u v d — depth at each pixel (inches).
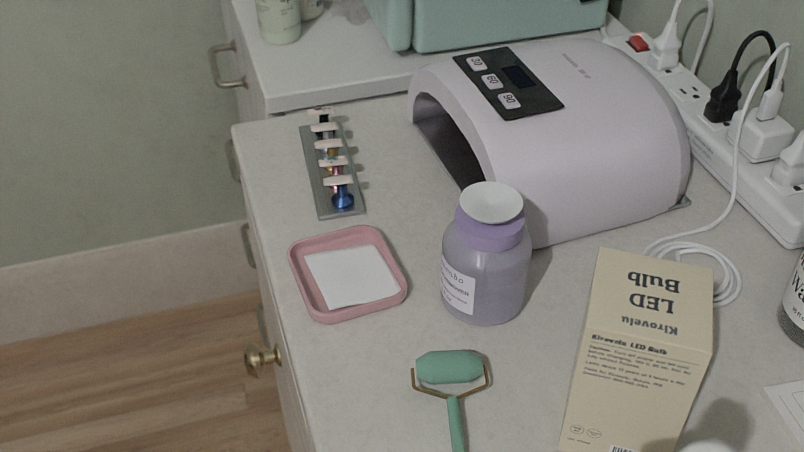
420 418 19.67
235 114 53.55
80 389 56.49
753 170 25.22
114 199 54.95
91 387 56.62
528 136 23.24
